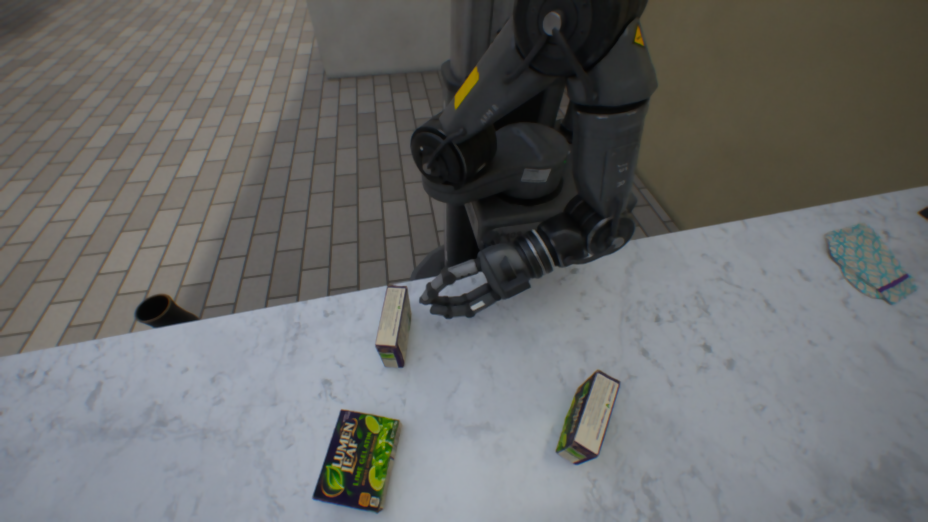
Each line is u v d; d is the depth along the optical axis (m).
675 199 1.574
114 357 0.459
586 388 0.382
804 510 0.362
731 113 1.259
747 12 1.157
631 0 0.253
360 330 0.485
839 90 0.946
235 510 0.359
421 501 0.365
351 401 0.426
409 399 0.428
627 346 0.472
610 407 0.356
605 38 0.254
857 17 0.891
